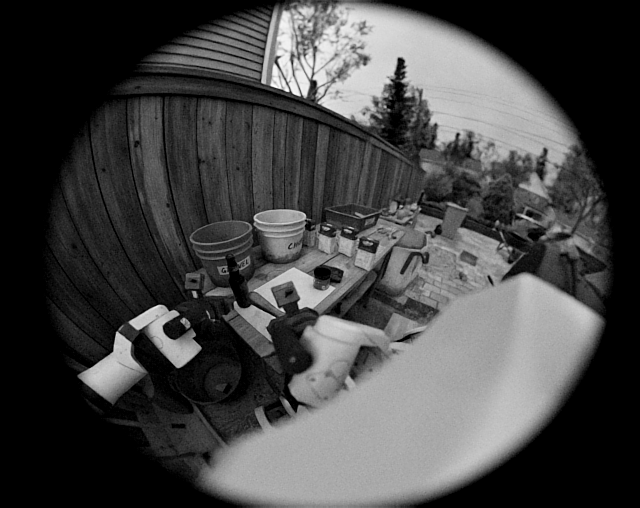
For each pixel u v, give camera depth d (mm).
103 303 370
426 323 1439
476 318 68
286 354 145
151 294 581
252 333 471
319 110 850
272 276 734
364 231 1320
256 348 427
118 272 419
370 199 2166
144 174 389
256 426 616
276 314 417
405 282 1626
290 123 782
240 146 655
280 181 960
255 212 924
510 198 4637
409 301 1721
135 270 491
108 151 235
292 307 290
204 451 384
